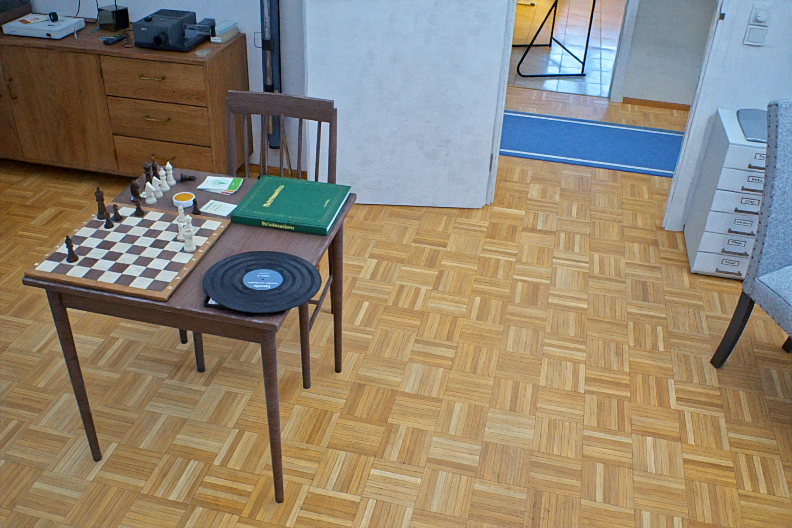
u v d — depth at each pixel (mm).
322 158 3622
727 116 3209
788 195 2390
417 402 2591
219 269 1954
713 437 2496
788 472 2374
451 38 3295
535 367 2767
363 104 3470
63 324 2020
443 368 2745
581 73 5521
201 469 2307
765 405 2634
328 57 3353
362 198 3736
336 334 2606
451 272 3276
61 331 2029
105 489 2227
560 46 6137
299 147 2630
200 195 2316
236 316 1813
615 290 3205
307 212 2195
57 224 3498
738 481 2338
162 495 2218
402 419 2520
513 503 2242
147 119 3452
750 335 2972
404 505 2222
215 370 2690
